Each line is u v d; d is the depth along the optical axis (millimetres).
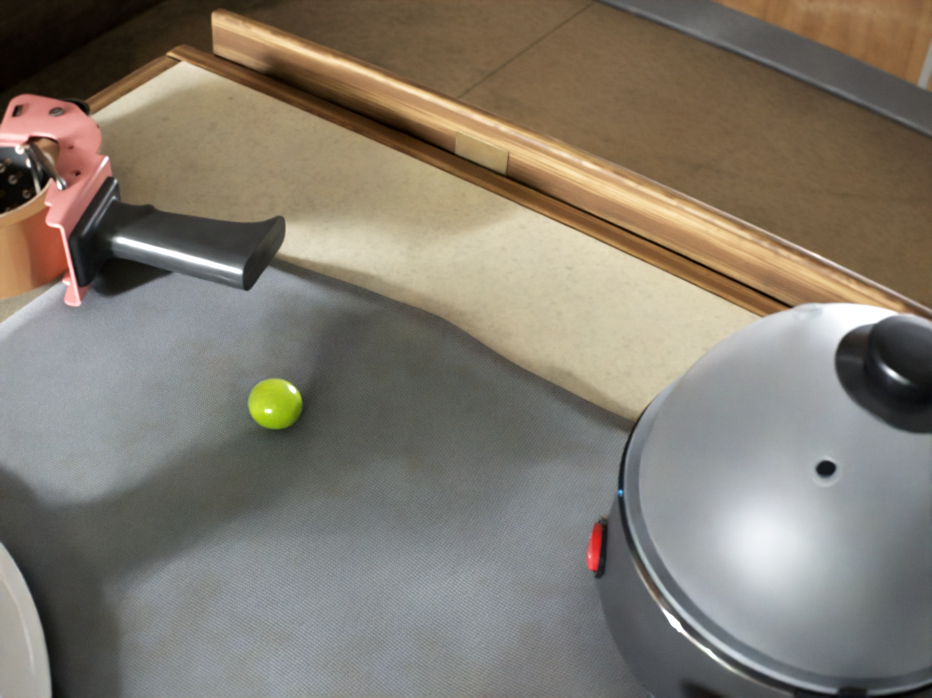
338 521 539
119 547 517
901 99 2232
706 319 659
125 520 529
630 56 2345
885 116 2271
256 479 553
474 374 611
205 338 618
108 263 656
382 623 500
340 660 484
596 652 497
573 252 693
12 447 554
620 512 444
